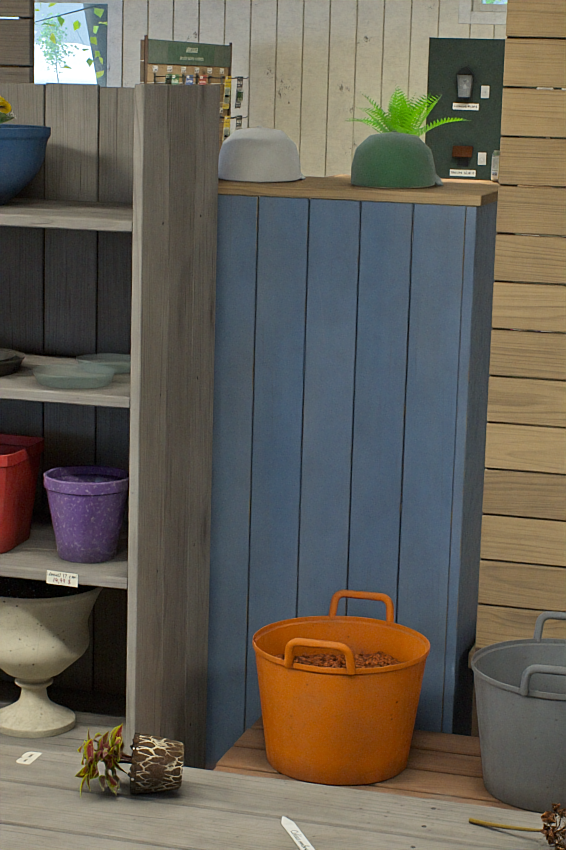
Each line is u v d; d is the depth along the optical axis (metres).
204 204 3.628
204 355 3.702
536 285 3.644
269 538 3.888
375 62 9.379
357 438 3.799
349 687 3.400
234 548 3.913
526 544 3.737
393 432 3.776
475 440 3.852
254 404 3.847
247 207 3.779
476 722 3.829
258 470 3.869
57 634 3.623
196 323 3.637
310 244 3.757
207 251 3.669
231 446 3.876
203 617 3.831
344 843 2.216
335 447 3.815
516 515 3.732
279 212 3.763
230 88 9.222
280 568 3.892
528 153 3.604
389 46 9.346
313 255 3.759
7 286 3.851
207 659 3.881
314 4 9.413
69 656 3.648
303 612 3.895
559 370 3.659
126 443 3.839
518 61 3.579
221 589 3.937
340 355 3.779
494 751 3.395
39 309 3.841
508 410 3.700
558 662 3.606
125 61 9.733
